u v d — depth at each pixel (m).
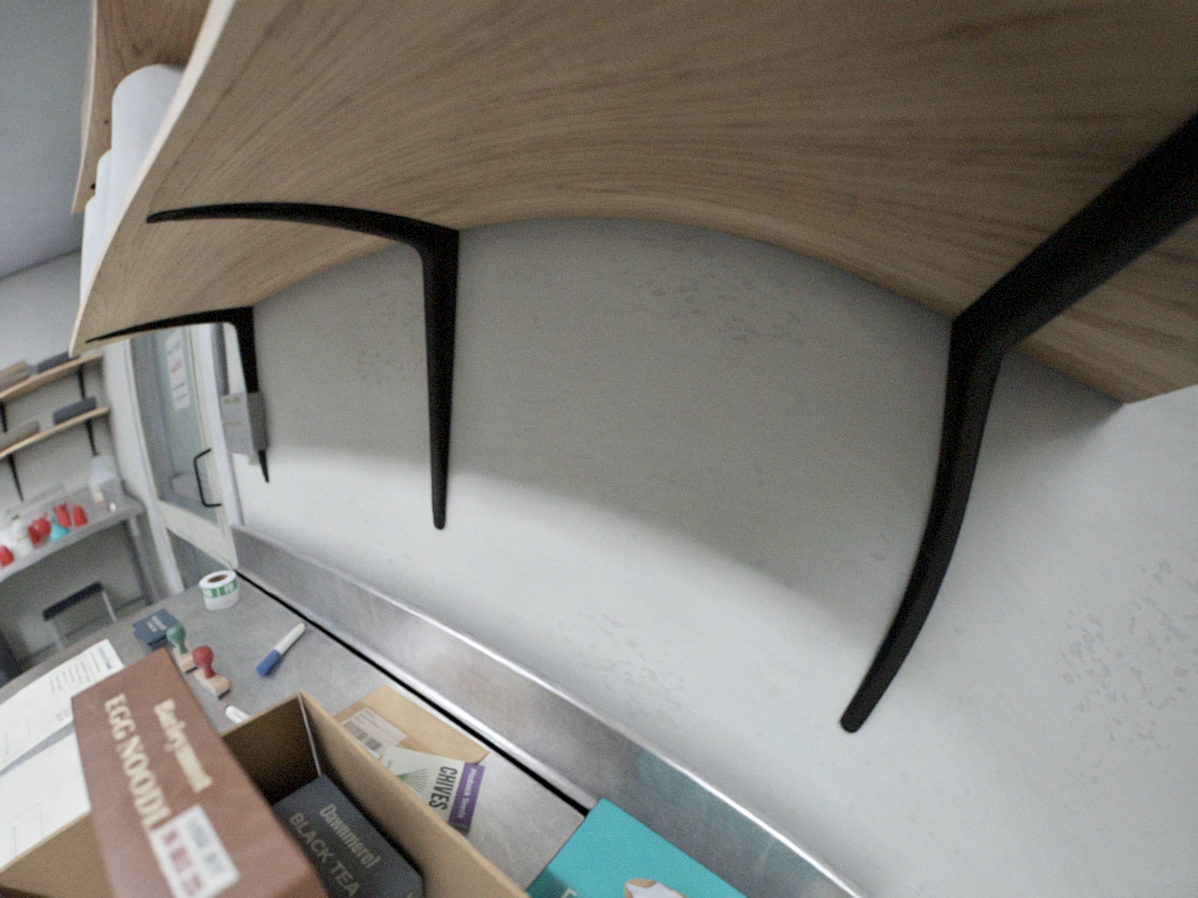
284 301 0.401
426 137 0.063
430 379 0.332
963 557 0.098
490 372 0.305
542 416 0.300
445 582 0.500
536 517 0.363
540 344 0.259
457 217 0.185
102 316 0.250
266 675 0.592
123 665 0.623
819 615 0.218
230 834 0.130
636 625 0.345
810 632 0.229
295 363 0.465
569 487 0.323
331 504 0.584
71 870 0.248
